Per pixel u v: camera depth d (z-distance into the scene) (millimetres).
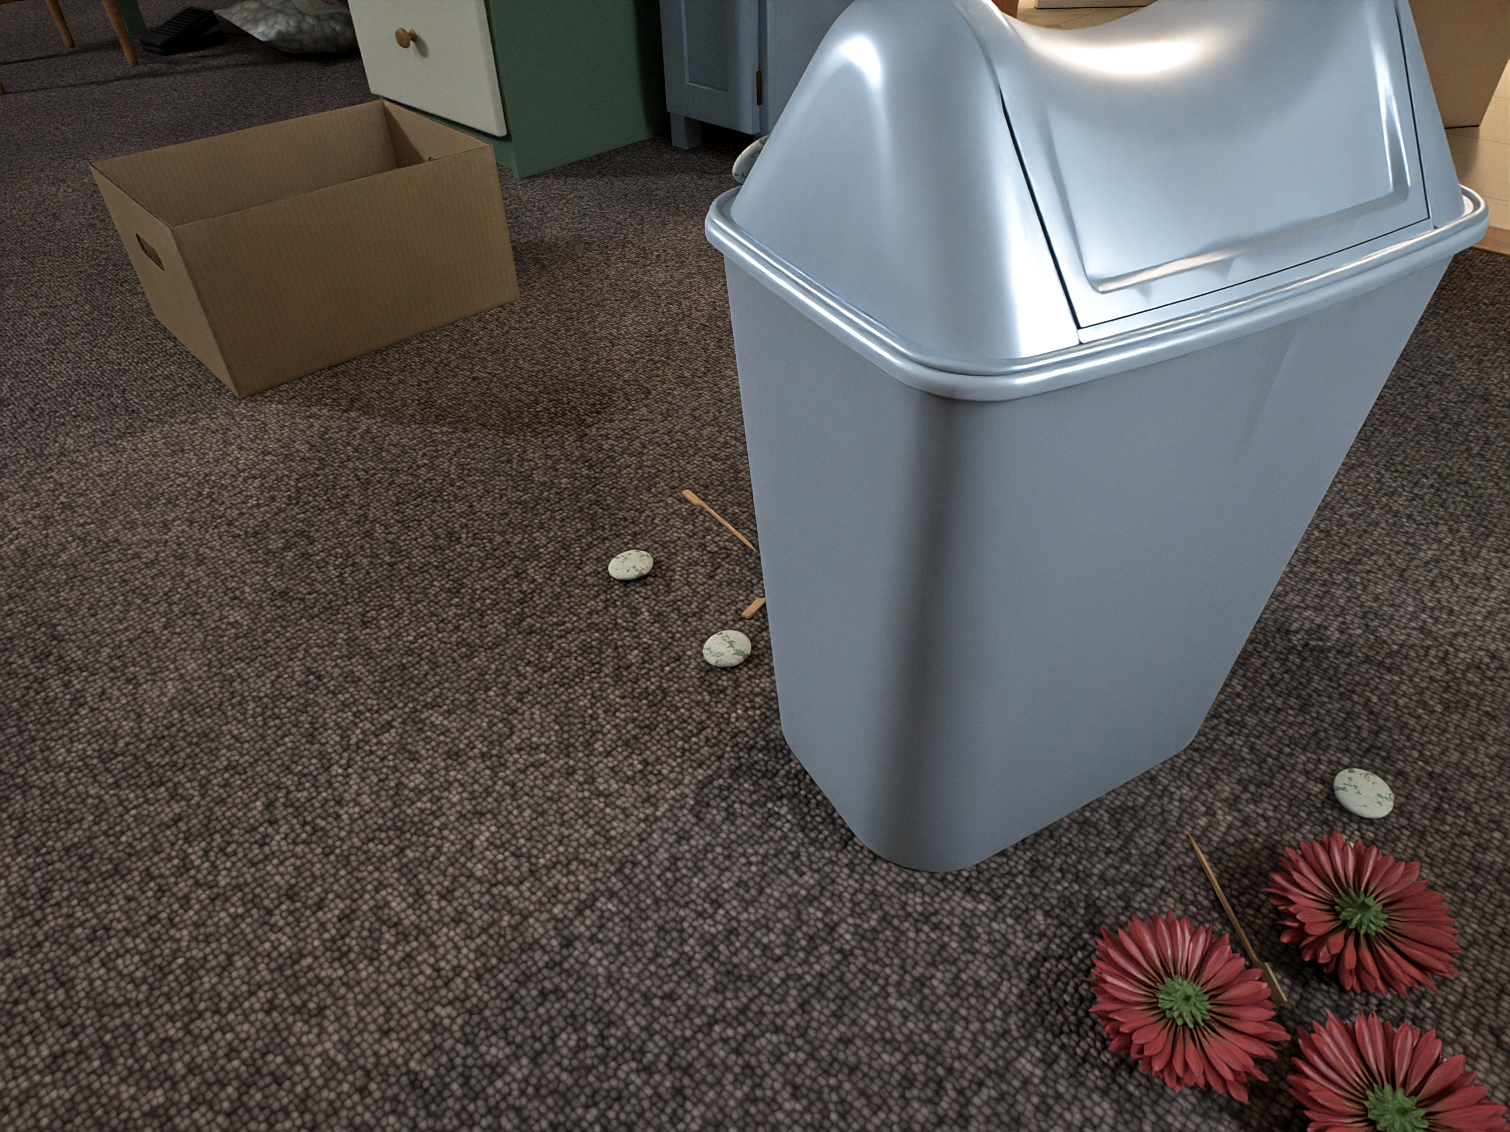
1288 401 489
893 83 382
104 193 1182
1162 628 576
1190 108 426
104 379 1184
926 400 401
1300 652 804
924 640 497
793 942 619
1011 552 456
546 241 1486
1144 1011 554
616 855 669
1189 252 419
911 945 616
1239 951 610
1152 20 466
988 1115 540
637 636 831
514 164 1683
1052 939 618
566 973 606
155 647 831
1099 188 400
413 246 1197
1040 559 469
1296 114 445
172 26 2430
